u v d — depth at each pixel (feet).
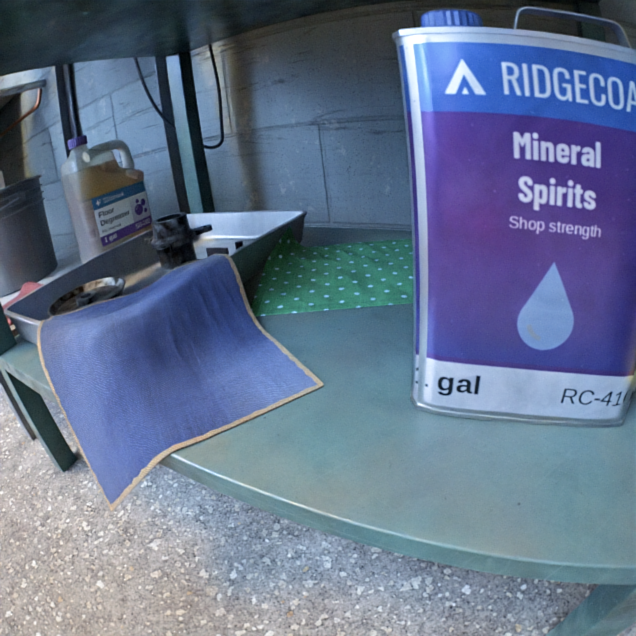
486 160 0.584
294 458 0.811
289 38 2.053
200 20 1.468
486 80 0.516
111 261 1.959
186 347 1.151
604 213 0.534
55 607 1.038
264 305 1.464
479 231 0.649
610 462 0.628
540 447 0.720
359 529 0.654
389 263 1.685
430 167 0.635
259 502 0.763
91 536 1.389
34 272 2.524
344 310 1.365
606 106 0.445
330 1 1.456
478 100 0.539
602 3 1.121
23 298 1.511
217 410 0.968
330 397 0.975
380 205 2.375
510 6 1.414
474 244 0.663
